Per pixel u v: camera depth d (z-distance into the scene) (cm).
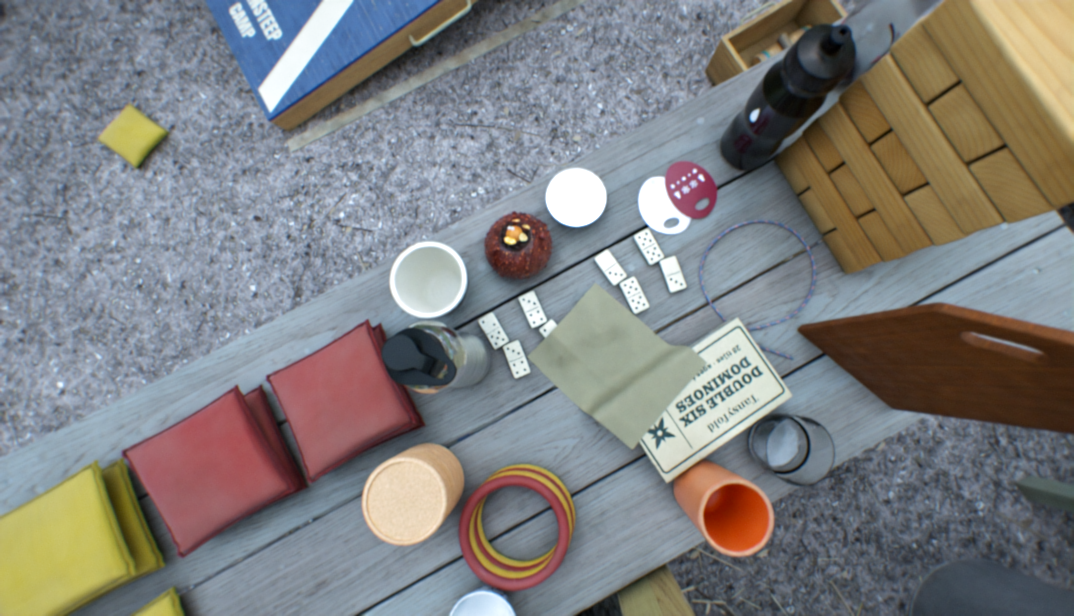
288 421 59.1
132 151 145.3
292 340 65.1
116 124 145.9
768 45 148.5
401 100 149.3
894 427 62.9
